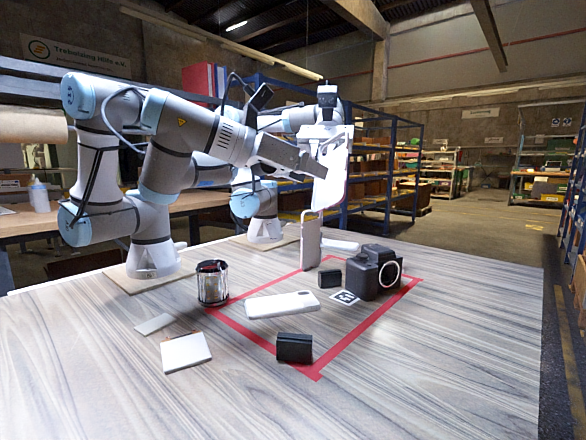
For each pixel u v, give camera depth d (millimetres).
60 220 566
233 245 969
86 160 526
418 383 380
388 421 325
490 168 11770
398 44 13360
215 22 15089
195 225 2545
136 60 13609
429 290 648
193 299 600
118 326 503
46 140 1301
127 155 9800
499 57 4193
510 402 351
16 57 10565
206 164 492
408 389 370
